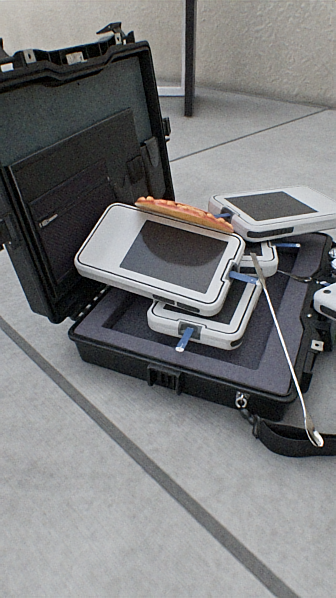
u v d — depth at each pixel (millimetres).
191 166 1100
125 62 605
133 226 533
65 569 337
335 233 793
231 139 1293
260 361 460
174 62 2083
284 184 992
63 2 2480
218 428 446
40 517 371
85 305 540
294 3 1561
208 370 449
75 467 411
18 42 3007
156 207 490
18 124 434
